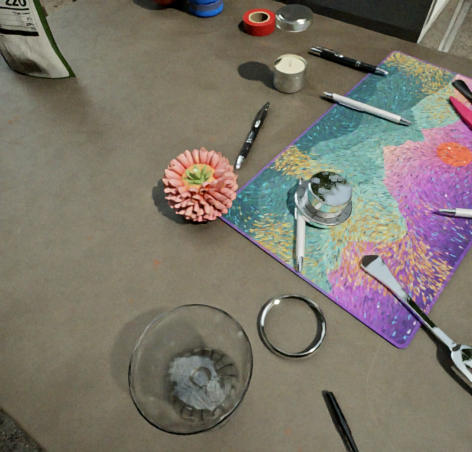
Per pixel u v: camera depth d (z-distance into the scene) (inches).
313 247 17.34
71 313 15.92
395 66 24.96
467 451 12.94
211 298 16.15
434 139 21.10
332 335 15.16
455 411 13.59
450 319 15.44
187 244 17.71
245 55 26.28
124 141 21.71
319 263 16.87
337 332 15.22
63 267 17.16
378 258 16.72
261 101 23.48
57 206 19.14
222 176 16.72
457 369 14.37
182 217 18.60
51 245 17.84
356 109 22.49
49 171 20.50
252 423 13.46
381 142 21.07
